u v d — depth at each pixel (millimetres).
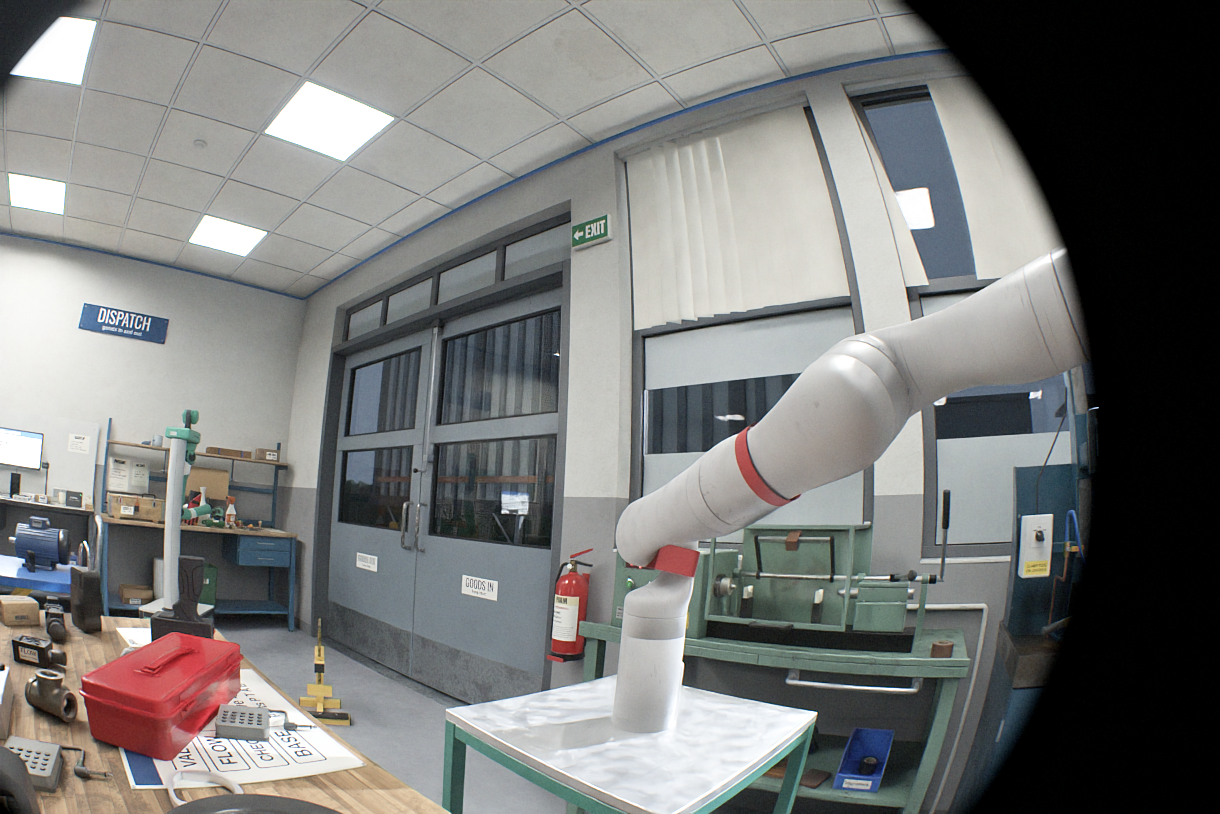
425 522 3610
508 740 655
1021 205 1098
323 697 2788
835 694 1542
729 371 2207
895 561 1479
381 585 3910
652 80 2105
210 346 4633
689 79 2039
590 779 535
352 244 4141
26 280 3290
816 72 1679
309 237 3996
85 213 3142
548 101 2375
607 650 2327
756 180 2064
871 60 1452
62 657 640
